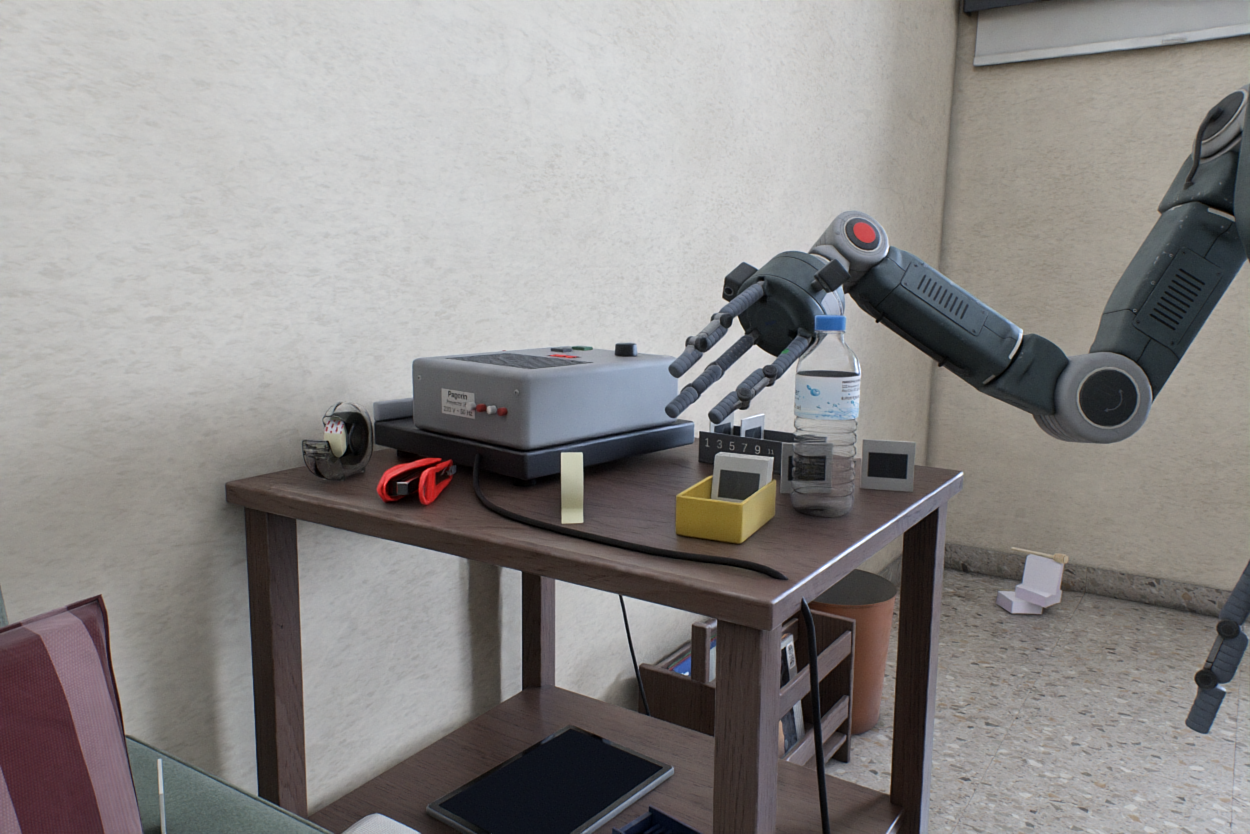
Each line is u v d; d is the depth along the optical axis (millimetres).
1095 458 2932
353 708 1174
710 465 1065
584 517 846
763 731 682
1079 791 1877
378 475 1003
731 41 1798
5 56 792
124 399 898
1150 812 1813
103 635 547
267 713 1001
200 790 747
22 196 811
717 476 856
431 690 1287
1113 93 2782
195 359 953
